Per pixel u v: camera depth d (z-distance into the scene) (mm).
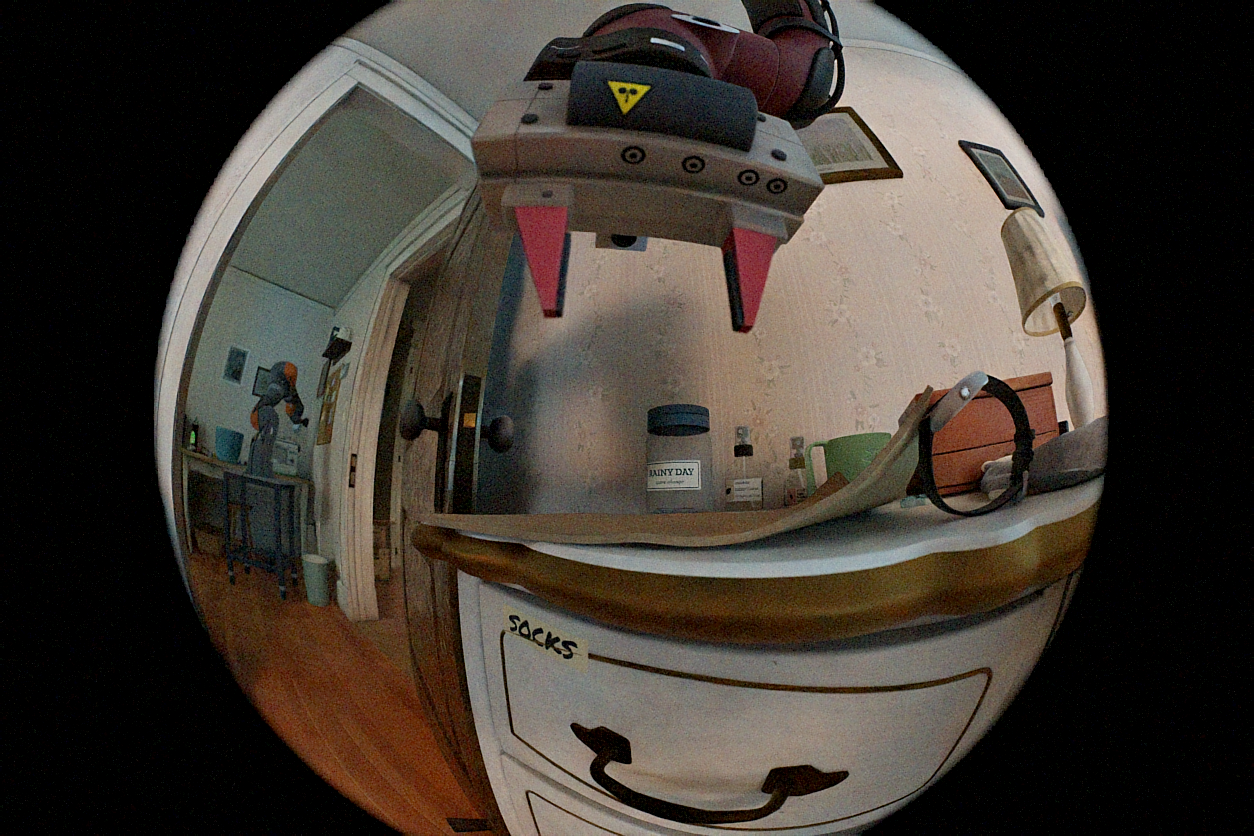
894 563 86
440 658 400
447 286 767
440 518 196
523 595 202
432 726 573
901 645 87
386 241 1885
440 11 454
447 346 528
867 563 90
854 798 59
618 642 147
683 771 109
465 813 307
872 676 87
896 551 89
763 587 98
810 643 113
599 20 118
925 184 456
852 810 53
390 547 2555
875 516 209
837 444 349
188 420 1011
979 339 386
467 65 822
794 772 83
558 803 140
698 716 117
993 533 67
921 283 457
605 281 800
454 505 352
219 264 331
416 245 1554
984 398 236
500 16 600
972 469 234
